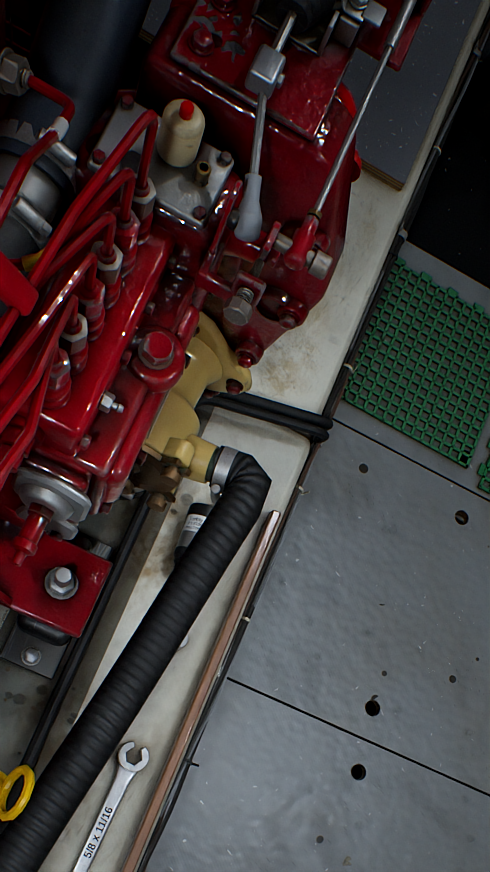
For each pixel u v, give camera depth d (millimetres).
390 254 1252
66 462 606
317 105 596
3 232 561
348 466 1570
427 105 1261
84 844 987
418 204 1278
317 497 1546
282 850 1446
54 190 586
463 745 1558
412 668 1551
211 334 820
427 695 1552
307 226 566
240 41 586
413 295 1646
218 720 1446
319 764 1482
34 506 623
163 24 585
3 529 926
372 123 1232
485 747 1569
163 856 1393
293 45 597
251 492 822
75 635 933
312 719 1489
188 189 592
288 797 1460
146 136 508
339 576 1537
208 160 598
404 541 1580
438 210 1699
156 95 602
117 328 585
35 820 724
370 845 1487
